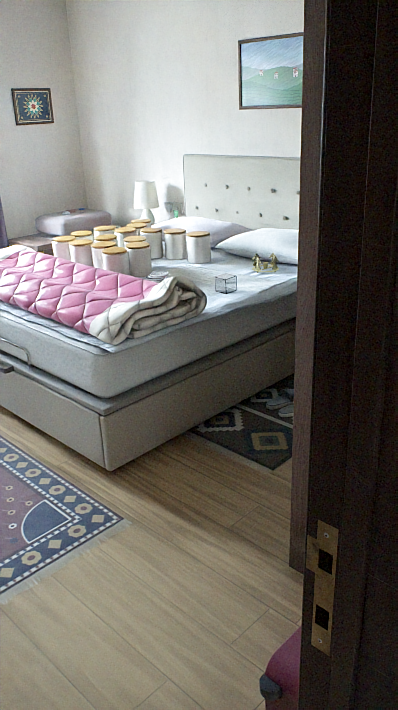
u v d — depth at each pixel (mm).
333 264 497
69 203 5418
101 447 2456
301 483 1836
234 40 3877
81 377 2452
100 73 4882
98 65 4870
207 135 4286
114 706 1549
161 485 2459
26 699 1576
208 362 2758
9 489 2457
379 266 455
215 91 4114
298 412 1755
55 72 4999
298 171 3735
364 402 503
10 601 1900
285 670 1204
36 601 1897
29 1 4689
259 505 2311
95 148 5226
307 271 1577
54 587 1951
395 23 391
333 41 437
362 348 488
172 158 4603
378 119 420
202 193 4363
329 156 469
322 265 505
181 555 2069
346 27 427
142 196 4581
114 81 4794
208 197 4329
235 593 1897
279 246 3381
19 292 2822
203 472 2534
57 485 2474
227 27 3884
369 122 437
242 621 1792
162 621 1804
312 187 1488
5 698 1581
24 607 1875
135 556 2073
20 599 1907
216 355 2829
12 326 2758
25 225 5159
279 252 3372
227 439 2762
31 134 4987
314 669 680
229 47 3921
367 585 582
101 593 1919
